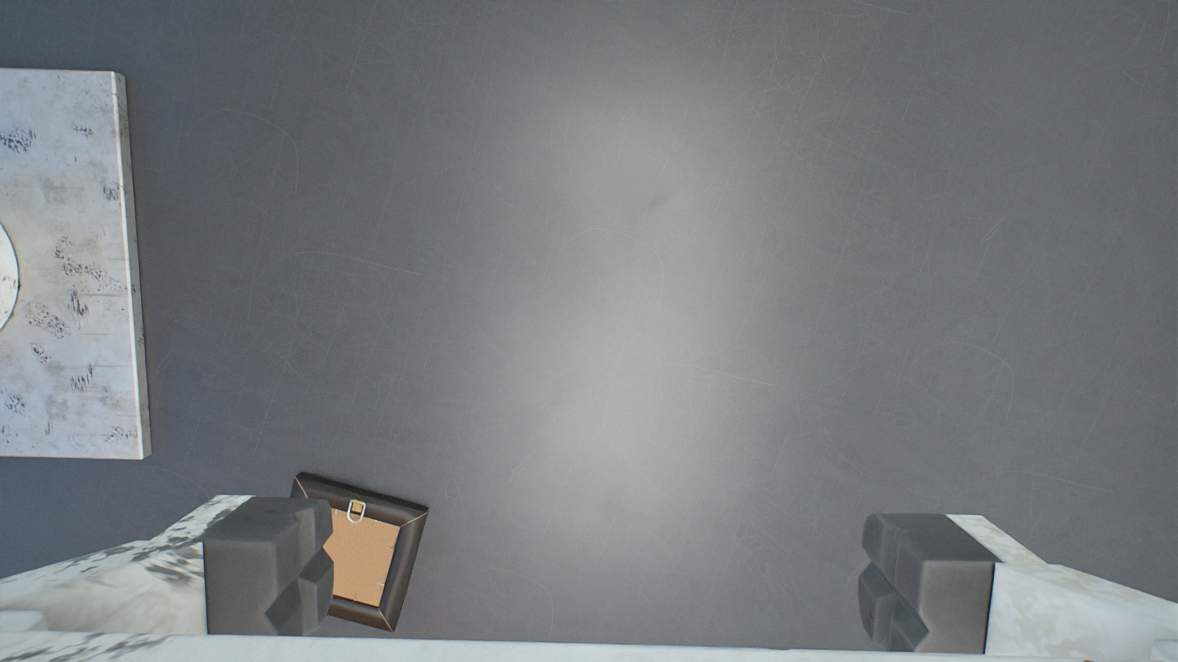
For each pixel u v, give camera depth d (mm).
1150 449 616
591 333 602
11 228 575
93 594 70
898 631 86
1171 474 619
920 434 614
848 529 627
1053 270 593
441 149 579
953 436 614
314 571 94
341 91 573
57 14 564
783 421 613
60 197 571
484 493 623
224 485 623
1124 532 627
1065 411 611
